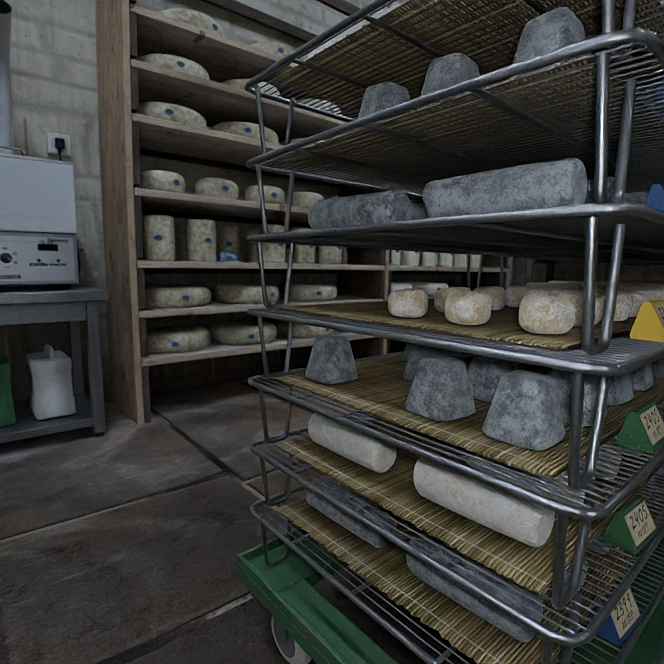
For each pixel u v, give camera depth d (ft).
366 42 1.618
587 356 1.083
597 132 0.960
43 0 5.699
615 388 1.761
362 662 1.773
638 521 1.449
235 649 2.383
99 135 6.276
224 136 6.155
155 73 5.491
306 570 2.340
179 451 5.026
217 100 6.419
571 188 1.193
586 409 1.518
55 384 5.218
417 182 2.507
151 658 2.305
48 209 4.834
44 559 3.079
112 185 5.894
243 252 8.119
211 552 3.229
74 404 5.384
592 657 1.782
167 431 5.633
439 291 1.898
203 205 6.399
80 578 2.903
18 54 5.616
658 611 2.025
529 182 1.259
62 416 5.320
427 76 1.486
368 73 1.885
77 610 2.620
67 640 2.395
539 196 1.249
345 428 2.047
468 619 1.545
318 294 7.707
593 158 1.863
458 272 12.349
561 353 1.095
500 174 1.342
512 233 1.653
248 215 7.588
